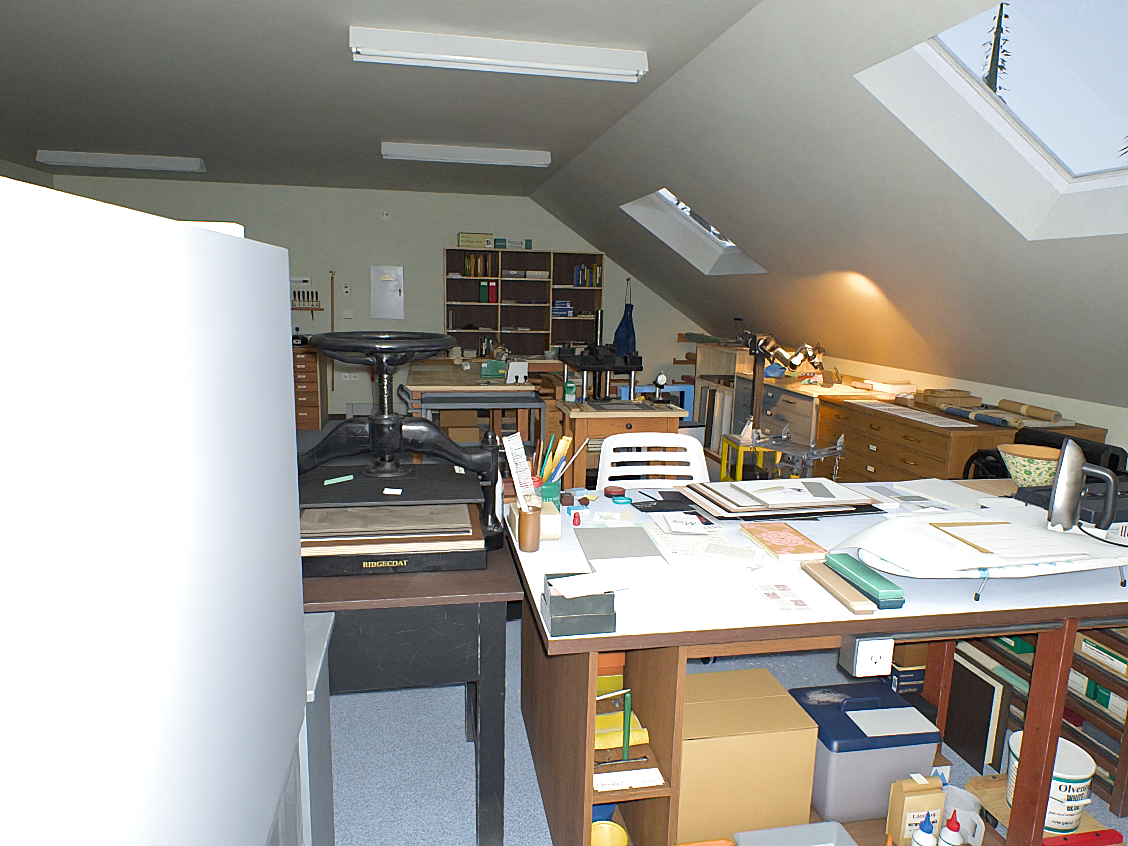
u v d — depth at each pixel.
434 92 3.846
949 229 3.152
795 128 3.188
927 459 3.753
